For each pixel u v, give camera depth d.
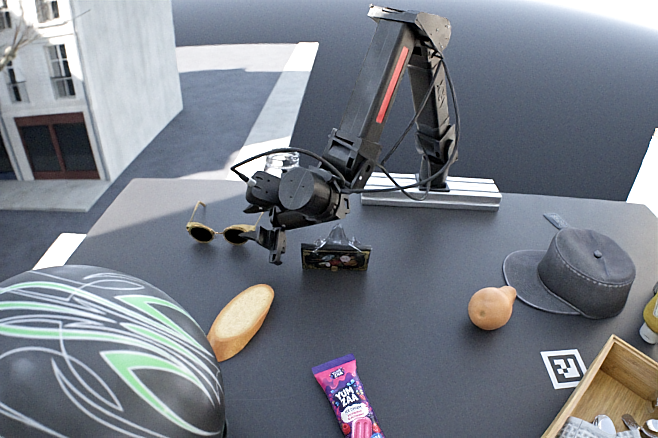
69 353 0.253
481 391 0.509
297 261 0.728
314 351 0.565
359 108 0.582
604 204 0.936
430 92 0.681
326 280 0.689
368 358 0.557
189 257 0.725
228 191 0.922
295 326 0.603
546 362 0.544
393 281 0.691
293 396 0.503
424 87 0.681
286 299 0.649
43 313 0.264
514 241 0.794
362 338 0.587
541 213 0.886
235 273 0.695
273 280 0.685
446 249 0.767
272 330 0.595
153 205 0.867
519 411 0.480
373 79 0.568
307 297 0.655
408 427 0.468
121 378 0.265
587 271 0.603
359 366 0.546
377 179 0.903
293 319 0.615
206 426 0.317
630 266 0.614
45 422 0.225
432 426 0.468
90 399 0.245
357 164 0.589
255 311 0.598
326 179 0.573
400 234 0.804
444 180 0.865
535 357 0.553
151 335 0.304
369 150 0.597
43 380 0.235
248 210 0.722
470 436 0.454
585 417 0.450
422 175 0.871
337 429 0.465
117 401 0.255
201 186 0.939
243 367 0.537
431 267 0.723
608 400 0.468
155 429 0.269
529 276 0.698
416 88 0.696
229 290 0.660
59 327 0.261
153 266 0.700
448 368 0.543
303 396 0.503
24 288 0.280
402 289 0.675
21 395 0.225
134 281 0.353
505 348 0.570
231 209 0.861
